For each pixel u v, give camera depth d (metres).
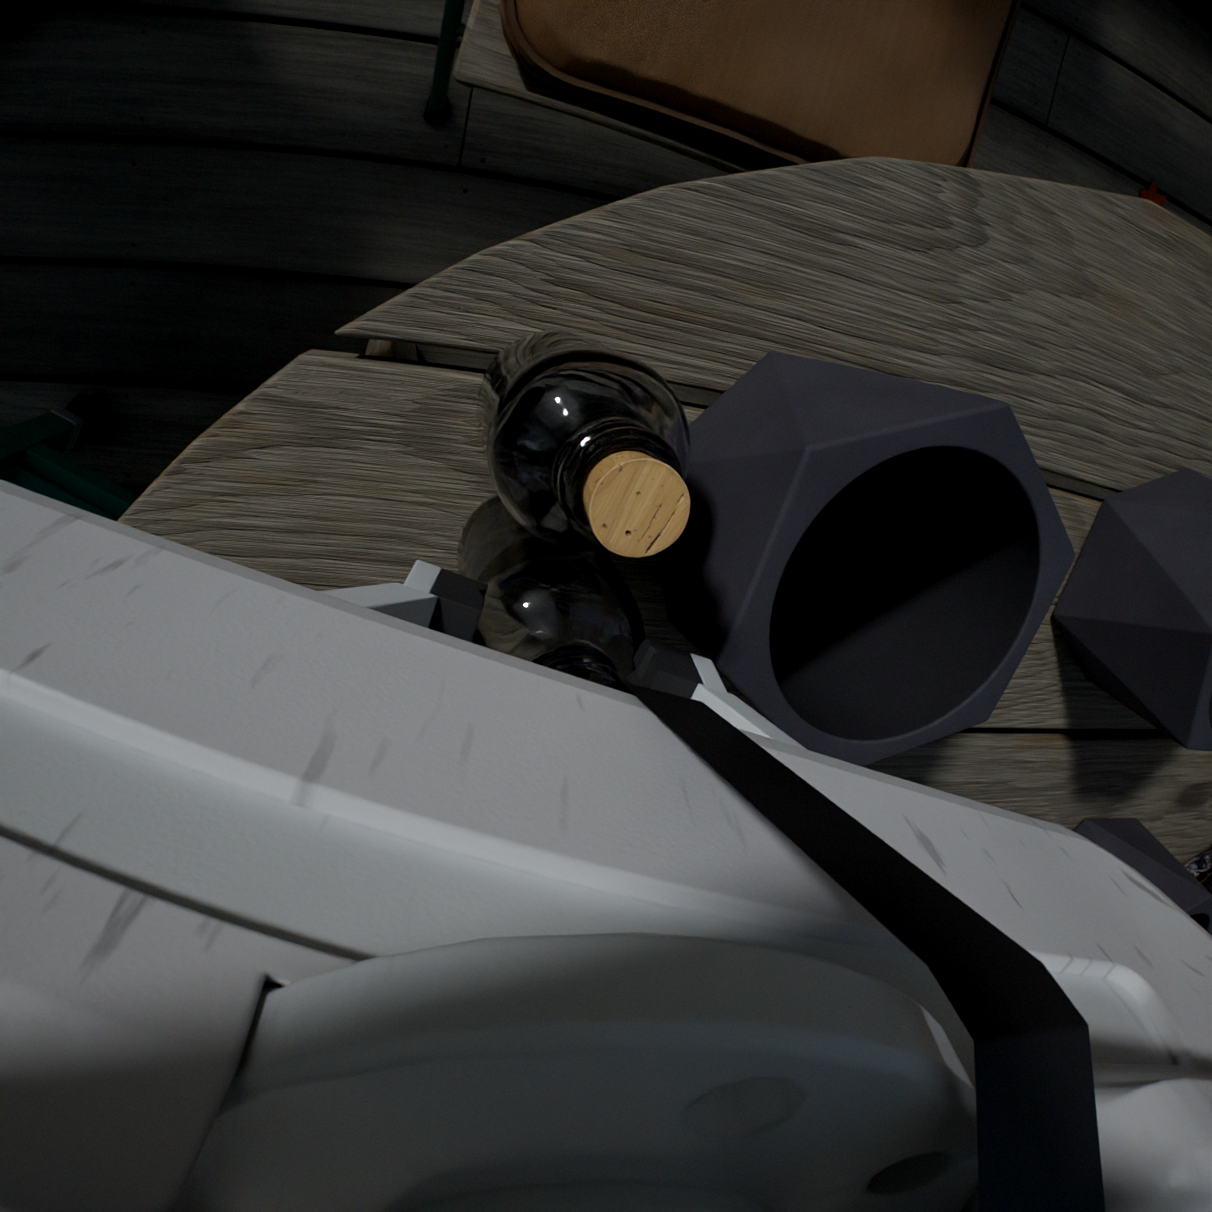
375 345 0.706
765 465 0.146
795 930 0.065
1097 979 0.074
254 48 0.629
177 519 0.183
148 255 0.704
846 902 0.068
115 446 0.793
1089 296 0.205
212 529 0.186
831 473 0.137
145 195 0.673
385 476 0.191
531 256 0.172
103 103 0.616
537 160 0.753
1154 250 0.201
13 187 0.628
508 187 0.761
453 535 0.202
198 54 0.618
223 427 0.175
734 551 0.152
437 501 0.197
